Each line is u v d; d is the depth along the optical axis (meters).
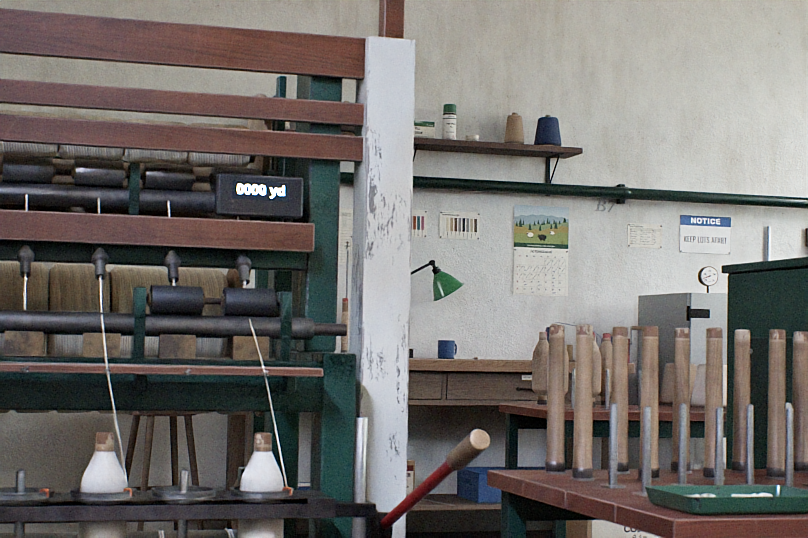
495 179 7.274
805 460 2.595
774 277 3.138
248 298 2.398
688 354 2.545
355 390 2.420
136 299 2.345
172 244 2.429
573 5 7.438
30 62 6.666
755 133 7.697
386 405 2.545
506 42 7.326
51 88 2.430
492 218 7.260
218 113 2.506
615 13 7.502
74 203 2.502
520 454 7.242
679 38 7.598
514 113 7.175
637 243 7.471
